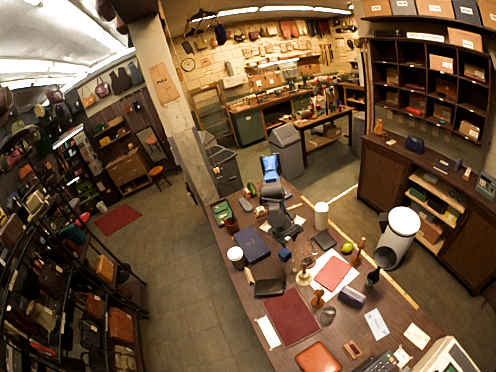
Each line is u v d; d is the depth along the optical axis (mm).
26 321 338
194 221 2715
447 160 1081
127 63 2983
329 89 2820
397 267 1346
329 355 466
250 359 1094
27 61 663
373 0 882
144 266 2165
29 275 661
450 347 168
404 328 422
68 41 1023
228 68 3749
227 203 1398
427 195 1272
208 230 2499
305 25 3882
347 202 2265
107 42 1672
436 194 1099
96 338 743
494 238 479
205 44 3320
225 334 1328
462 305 642
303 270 731
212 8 2137
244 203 1319
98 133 3256
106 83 2906
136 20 750
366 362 382
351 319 565
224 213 1315
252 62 3807
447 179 938
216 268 1973
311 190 2645
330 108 2914
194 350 1215
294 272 832
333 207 2271
